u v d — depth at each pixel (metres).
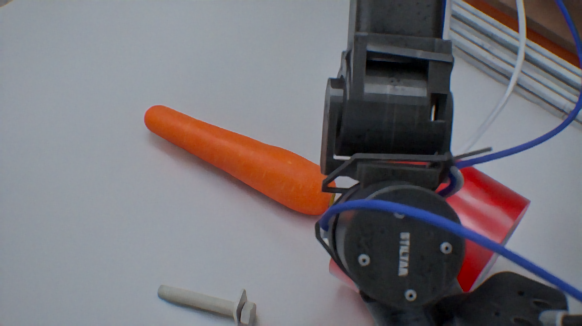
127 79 0.782
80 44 0.806
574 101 0.790
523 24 0.524
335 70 0.815
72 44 0.805
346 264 0.390
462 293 0.435
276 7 0.867
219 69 0.801
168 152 0.730
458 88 0.814
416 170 0.423
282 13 0.862
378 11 0.453
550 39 1.403
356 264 0.389
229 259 0.666
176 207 0.693
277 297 0.647
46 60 0.788
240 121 0.761
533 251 0.697
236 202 0.702
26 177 0.699
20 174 0.701
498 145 0.771
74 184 0.699
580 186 0.748
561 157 0.768
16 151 0.716
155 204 0.693
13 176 0.699
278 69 0.809
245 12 0.858
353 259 0.389
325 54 0.828
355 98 0.443
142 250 0.664
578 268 0.691
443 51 0.448
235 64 0.808
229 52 0.818
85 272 0.646
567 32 1.391
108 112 0.754
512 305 0.404
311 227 0.693
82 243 0.663
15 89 0.761
